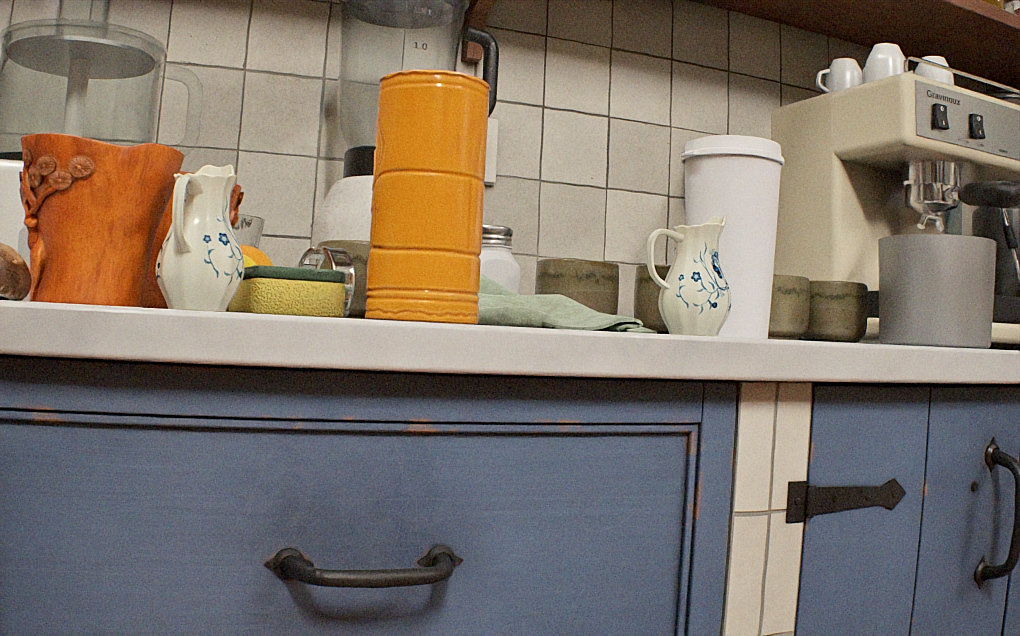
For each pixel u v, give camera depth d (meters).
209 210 0.586
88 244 0.569
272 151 1.159
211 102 1.128
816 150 1.242
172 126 1.110
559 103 1.310
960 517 0.807
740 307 0.811
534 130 1.296
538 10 1.299
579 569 0.665
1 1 1.023
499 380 0.634
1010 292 1.399
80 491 0.537
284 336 0.555
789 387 0.727
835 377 0.714
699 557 0.695
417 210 0.619
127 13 1.085
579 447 0.665
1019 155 1.168
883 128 1.123
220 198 0.592
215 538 0.569
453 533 0.629
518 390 0.640
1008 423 0.833
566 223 1.313
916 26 1.400
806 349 0.702
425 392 0.615
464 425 0.628
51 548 0.529
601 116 1.335
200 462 0.566
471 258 0.637
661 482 0.691
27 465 0.524
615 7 1.346
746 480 0.711
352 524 0.603
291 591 0.587
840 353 0.716
